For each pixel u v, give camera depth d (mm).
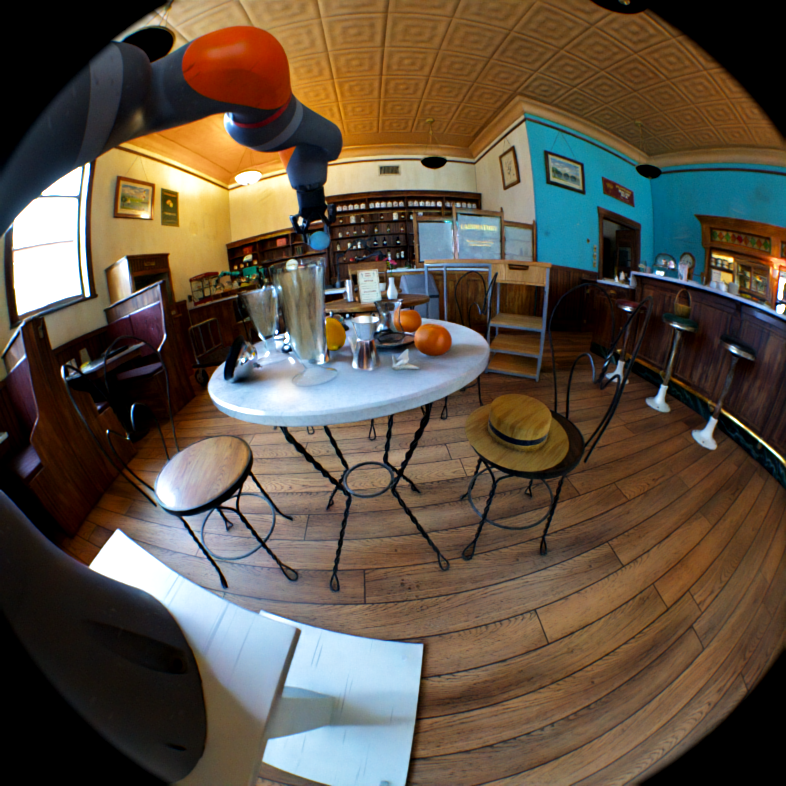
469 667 435
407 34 797
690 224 1943
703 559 427
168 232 2388
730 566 304
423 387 335
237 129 209
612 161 2269
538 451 604
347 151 3737
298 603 634
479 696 345
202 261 3438
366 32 735
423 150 3883
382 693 371
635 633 352
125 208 1393
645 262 3151
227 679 87
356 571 763
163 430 1602
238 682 88
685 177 1518
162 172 1768
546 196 2687
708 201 1333
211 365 2227
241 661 107
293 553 817
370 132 3123
